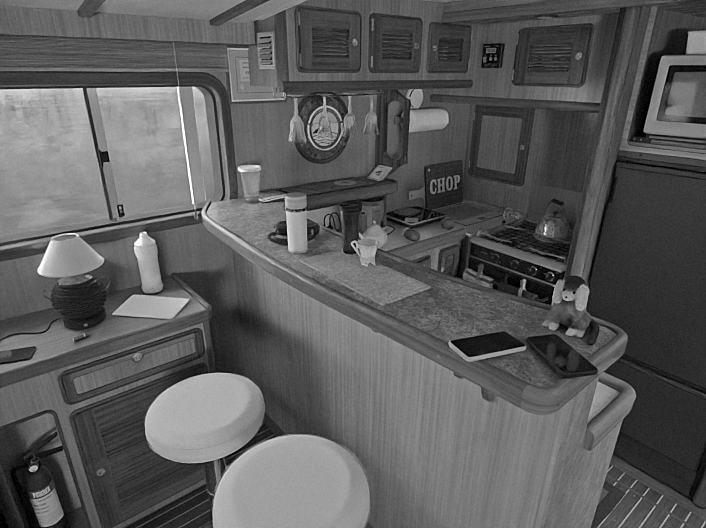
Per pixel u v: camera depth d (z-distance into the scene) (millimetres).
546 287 2253
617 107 1807
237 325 2398
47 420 1697
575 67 2092
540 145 2716
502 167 2940
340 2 1892
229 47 1923
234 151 2086
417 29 2175
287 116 2209
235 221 1833
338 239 1645
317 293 1282
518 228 2635
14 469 1606
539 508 1132
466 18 2149
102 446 1671
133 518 1863
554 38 2132
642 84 1888
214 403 1483
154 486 1870
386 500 1688
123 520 1824
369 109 2507
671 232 1831
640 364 2080
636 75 1825
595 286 2123
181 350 1759
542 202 2790
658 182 1824
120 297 1898
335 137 2394
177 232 2044
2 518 1867
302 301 1817
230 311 2345
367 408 1636
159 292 1943
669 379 1974
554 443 1051
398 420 1506
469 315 1138
